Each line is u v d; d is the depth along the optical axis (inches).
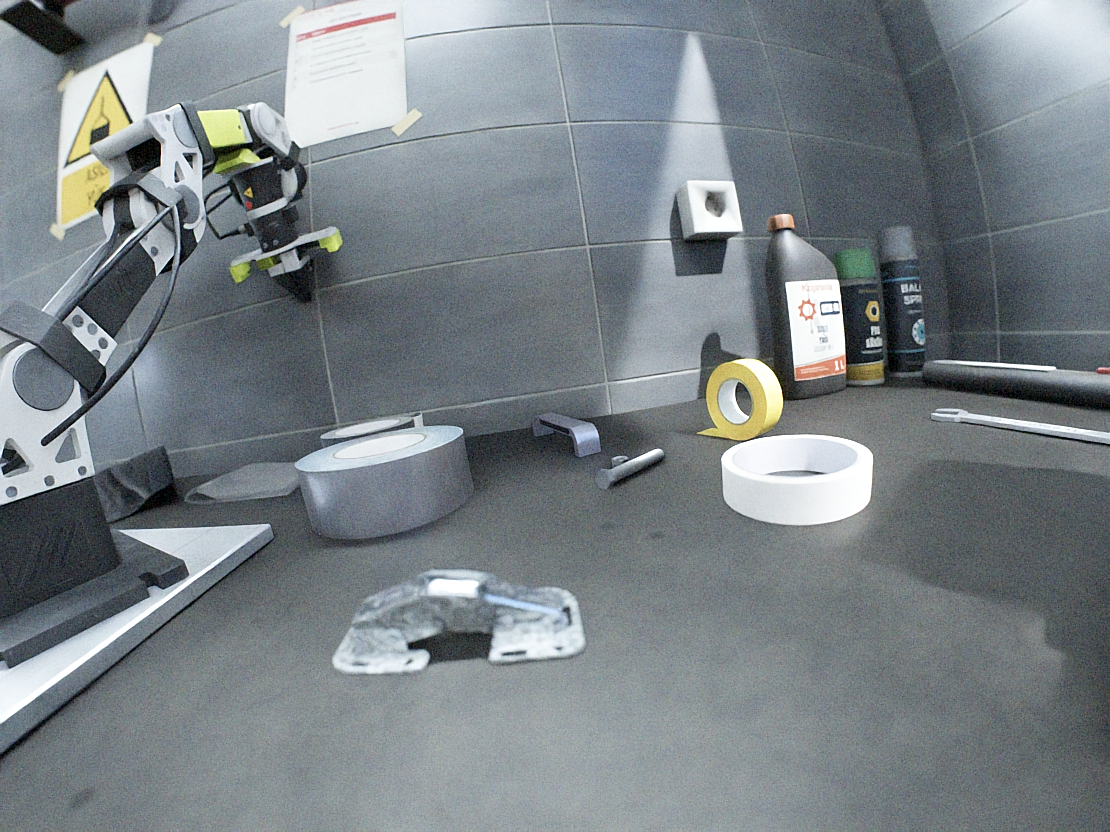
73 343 5.72
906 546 5.55
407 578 7.51
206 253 19.27
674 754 3.17
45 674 2.97
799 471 10.05
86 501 5.59
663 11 21.18
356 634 5.13
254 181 14.60
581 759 3.29
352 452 12.65
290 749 3.25
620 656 4.83
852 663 3.69
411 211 20.97
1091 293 14.73
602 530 8.81
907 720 2.67
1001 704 2.31
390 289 21.33
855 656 3.77
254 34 17.59
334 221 20.38
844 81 23.45
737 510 8.50
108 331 7.02
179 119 8.61
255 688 4.18
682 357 23.98
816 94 23.27
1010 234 19.70
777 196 23.70
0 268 15.82
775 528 7.43
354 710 4.01
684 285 23.52
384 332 21.56
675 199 22.86
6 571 3.78
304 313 20.75
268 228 16.17
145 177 7.95
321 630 5.73
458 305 21.96
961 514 5.83
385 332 21.56
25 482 4.37
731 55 22.15
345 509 9.49
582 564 7.46
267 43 17.89
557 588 6.74
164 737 2.97
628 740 3.46
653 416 20.55
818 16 22.54
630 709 3.89
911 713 2.72
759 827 2.19
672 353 23.87
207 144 10.08
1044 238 17.15
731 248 23.66
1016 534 4.63
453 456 11.40
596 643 5.17
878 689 3.18
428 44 19.65
